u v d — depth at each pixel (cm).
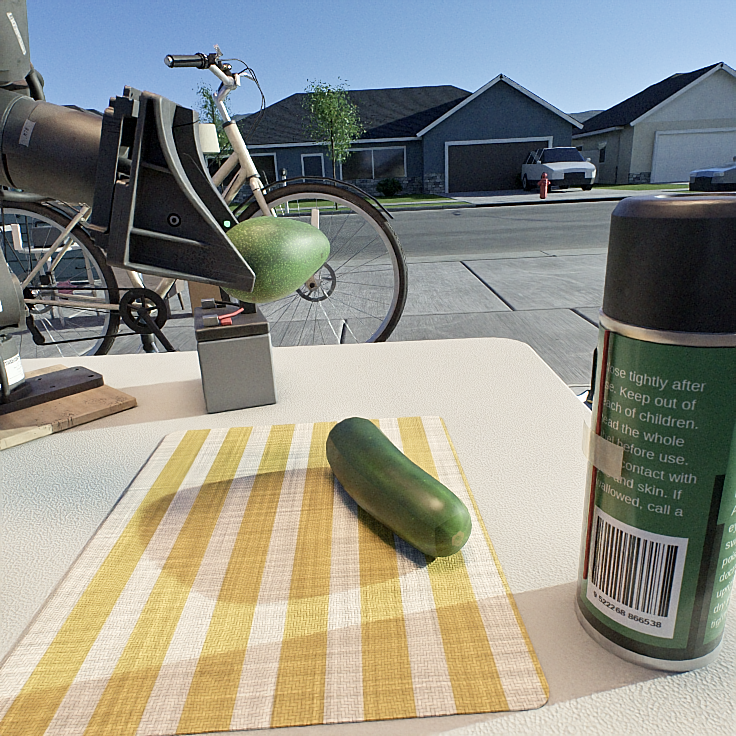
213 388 54.7
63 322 427.4
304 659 26.3
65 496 41.7
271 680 25.2
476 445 46.4
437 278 549.1
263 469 44.0
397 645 26.8
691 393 20.8
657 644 24.5
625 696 23.8
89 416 54.8
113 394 59.1
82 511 39.7
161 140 31.4
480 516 36.5
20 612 30.3
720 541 22.8
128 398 57.8
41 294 212.6
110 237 32.7
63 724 23.7
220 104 184.8
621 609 25.0
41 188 34.8
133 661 26.6
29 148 33.2
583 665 25.4
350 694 24.4
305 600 30.0
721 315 19.7
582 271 547.3
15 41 31.4
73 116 34.1
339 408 55.3
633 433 22.5
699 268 19.5
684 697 23.6
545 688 24.2
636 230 20.7
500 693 24.1
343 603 29.6
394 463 34.7
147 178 33.4
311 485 41.3
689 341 20.2
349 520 36.8
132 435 51.6
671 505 22.4
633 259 21.0
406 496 32.4
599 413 23.6
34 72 36.9
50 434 52.7
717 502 22.1
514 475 41.5
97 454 48.2
